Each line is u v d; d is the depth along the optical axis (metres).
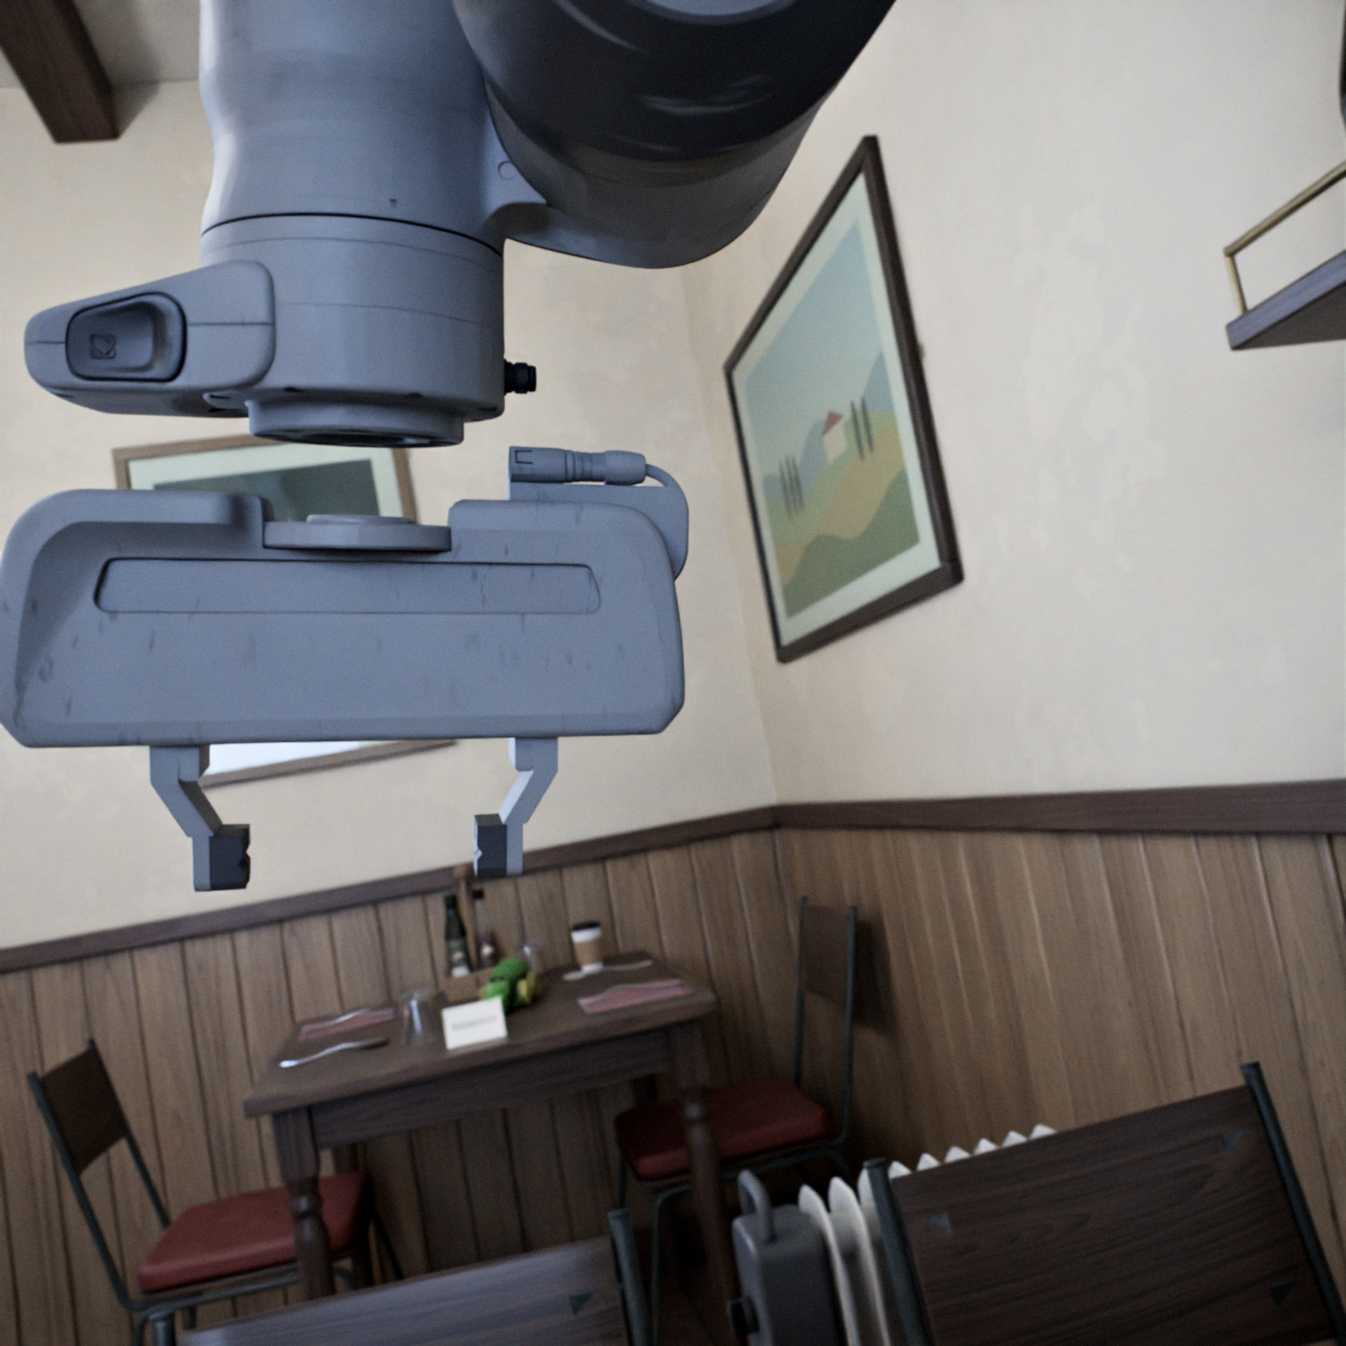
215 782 2.781
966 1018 2.098
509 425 3.048
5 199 2.876
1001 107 1.539
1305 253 1.082
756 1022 2.980
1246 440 1.198
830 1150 2.300
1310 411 1.108
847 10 0.263
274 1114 1.988
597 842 2.938
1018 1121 1.956
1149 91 1.254
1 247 2.860
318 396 0.339
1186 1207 0.951
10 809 2.710
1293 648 1.178
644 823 2.987
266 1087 2.031
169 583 0.349
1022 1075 1.916
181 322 0.325
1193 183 1.212
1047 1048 1.819
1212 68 1.158
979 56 1.570
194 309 0.326
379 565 0.362
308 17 0.319
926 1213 0.912
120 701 0.346
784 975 3.009
